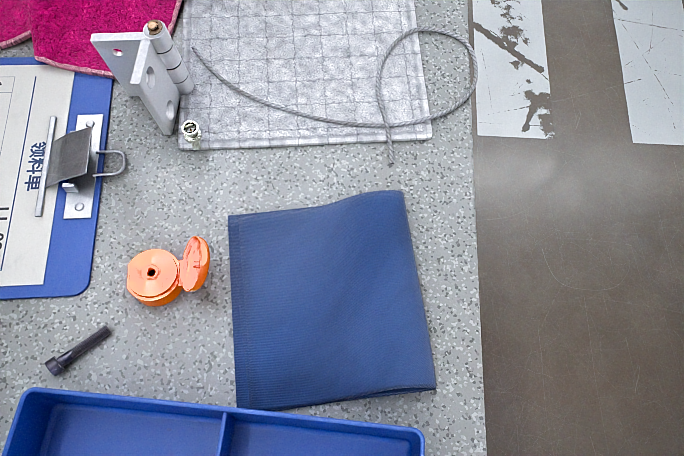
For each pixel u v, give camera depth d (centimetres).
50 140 52.4
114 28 56.9
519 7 178.0
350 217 48.6
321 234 49.2
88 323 46.7
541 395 133.5
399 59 56.9
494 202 152.4
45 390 39.8
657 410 132.7
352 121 54.1
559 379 135.0
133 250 49.2
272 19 58.6
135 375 45.2
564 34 174.3
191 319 46.9
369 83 55.8
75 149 50.3
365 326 44.8
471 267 49.1
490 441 129.5
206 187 51.6
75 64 55.4
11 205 50.2
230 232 49.7
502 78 167.8
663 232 149.8
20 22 57.3
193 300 47.6
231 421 42.0
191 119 53.9
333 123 53.7
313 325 46.2
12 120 53.4
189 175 52.0
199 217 50.4
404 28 58.4
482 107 163.8
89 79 55.5
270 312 46.7
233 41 57.4
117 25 56.9
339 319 46.0
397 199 49.2
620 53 171.7
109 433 43.1
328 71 56.2
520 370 135.6
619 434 130.6
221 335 46.5
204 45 57.2
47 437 42.9
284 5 59.3
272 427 43.4
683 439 130.5
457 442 43.7
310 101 54.9
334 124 53.9
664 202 153.1
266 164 52.6
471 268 49.0
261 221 49.8
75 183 51.0
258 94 55.1
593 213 151.6
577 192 153.9
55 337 46.2
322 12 59.0
